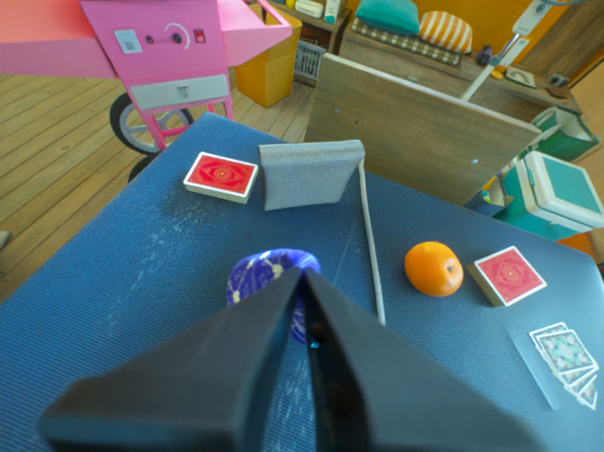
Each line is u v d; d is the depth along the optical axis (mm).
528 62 1606
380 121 409
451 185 451
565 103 1393
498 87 1414
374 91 379
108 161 1232
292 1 1491
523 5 1448
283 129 1577
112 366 210
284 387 221
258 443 55
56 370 202
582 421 246
